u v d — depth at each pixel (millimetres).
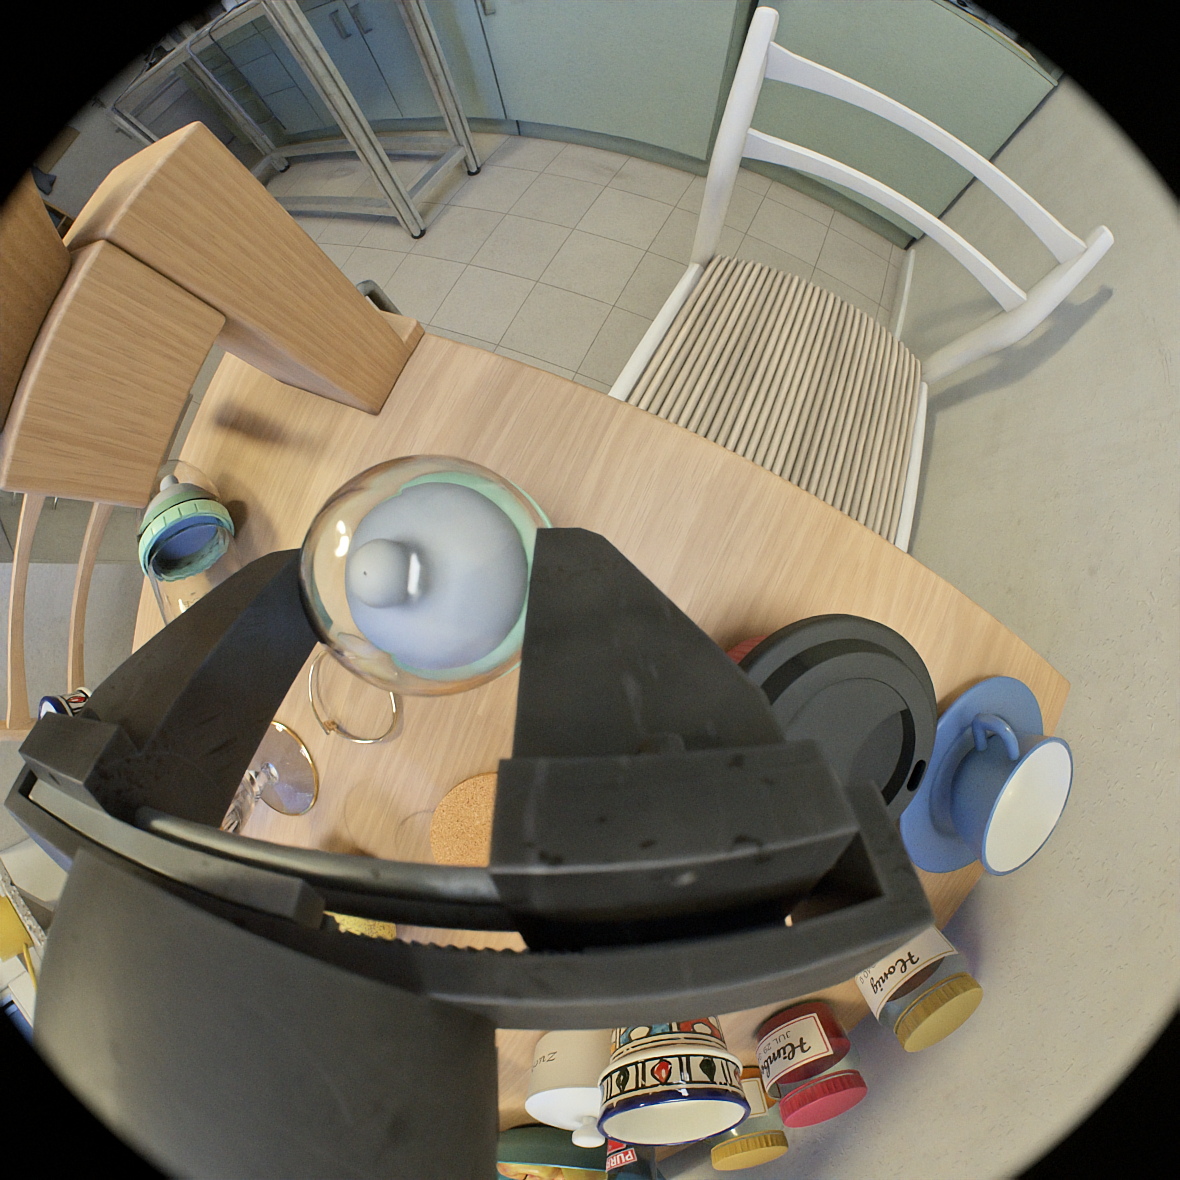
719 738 56
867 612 233
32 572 335
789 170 834
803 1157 162
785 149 287
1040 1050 79
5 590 278
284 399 241
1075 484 281
